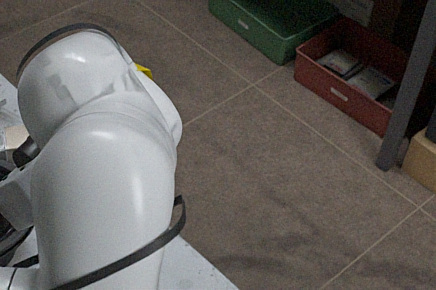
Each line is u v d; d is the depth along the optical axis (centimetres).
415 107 239.1
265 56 254.8
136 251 43.2
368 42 252.5
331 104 242.4
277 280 197.6
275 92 243.8
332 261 203.0
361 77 247.3
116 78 55.7
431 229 212.9
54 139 45.0
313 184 220.0
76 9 262.4
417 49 197.3
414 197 220.0
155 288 45.0
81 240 42.8
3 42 248.3
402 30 259.7
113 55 57.0
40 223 44.0
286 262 201.5
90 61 55.2
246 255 201.9
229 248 202.9
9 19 256.0
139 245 43.5
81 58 55.1
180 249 106.7
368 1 257.0
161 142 48.8
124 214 43.1
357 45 256.1
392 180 223.6
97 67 55.2
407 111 209.9
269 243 205.1
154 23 261.1
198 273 104.3
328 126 235.8
